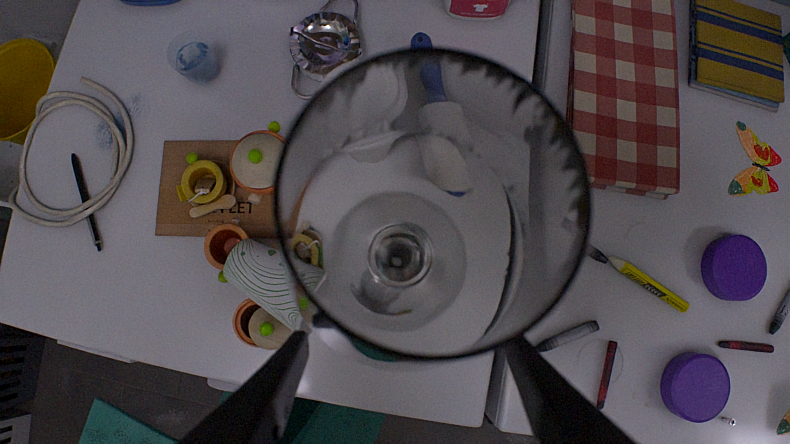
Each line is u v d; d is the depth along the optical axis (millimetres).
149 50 633
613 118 594
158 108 621
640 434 574
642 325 594
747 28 637
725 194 623
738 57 629
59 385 1490
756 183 626
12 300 578
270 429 117
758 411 580
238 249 513
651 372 586
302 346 152
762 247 614
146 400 1495
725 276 575
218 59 633
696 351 591
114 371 1505
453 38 645
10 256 586
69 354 1507
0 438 1303
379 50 640
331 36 629
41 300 579
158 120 618
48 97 610
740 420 578
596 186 609
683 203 619
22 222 593
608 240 609
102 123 616
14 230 591
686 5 665
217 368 574
